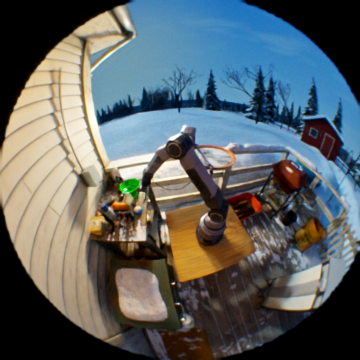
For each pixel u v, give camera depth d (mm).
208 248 631
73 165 447
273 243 979
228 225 765
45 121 146
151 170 512
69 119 345
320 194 865
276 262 749
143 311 223
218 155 868
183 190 1534
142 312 214
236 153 1069
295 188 850
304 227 788
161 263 544
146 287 372
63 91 186
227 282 722
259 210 1374
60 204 295
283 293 216
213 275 817
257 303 386
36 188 134
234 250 596
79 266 247
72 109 349
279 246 914
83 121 509
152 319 186
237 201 1635
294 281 229
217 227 521
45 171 204
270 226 1200
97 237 468
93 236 464
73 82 229
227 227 752
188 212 883
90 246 440
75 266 216
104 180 785
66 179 379
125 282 372
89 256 382
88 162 626
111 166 882
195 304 539
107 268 487
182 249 632
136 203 720
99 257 473
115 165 892
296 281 210
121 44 271
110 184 809
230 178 1638
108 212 539
